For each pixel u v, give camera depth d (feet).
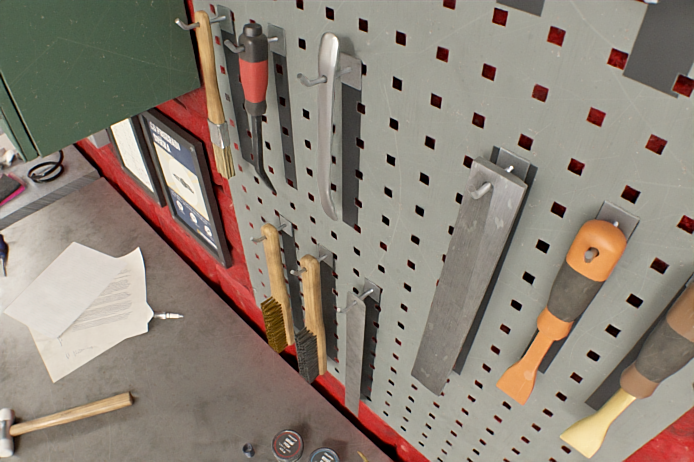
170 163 3.020
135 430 2.981
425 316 1.680
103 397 3.141
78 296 3.768
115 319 3.615
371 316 1.984
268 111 1.719
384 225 1.569
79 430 2.957
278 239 2.054
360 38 1.200
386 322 1.917
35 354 3.363
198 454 2.885
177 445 2.922
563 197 1.012
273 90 1.622
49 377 3.230
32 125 1.668
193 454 2.883
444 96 1.108
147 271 3.983
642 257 0.938
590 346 1.174
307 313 2.158
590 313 1.120
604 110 0.842
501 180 0.981
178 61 1.999
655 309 0.974
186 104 2.455
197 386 3.230
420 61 1.102
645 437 1.181
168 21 1.863
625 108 0.810
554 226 1.071
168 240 4.428
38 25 1.498
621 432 1.242
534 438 1.579
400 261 1.613
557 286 0.983
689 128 0.741
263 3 1.404
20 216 4.620
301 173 1.782
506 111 1.005
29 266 4.004
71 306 3.692
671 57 0.704
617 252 0.847
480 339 1.512
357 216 1.658
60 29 1.563
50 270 3.972
